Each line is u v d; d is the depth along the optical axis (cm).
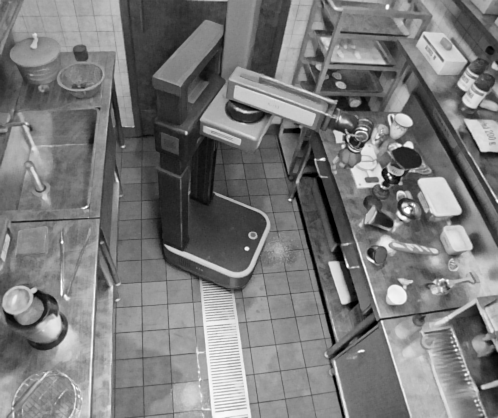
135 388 198.9
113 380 199.7
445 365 143.0
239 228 232.6
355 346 178.2
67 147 215.9
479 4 133.6
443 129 194.4
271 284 242.0
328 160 197.4
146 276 235.4
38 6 203.9
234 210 239.5
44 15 208.6
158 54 241.4
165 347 212.9
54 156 211.3
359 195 186.3
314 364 216.7
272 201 278.1
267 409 200.5
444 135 194.1
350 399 184.7
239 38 144.4
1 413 117.7
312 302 238.2
